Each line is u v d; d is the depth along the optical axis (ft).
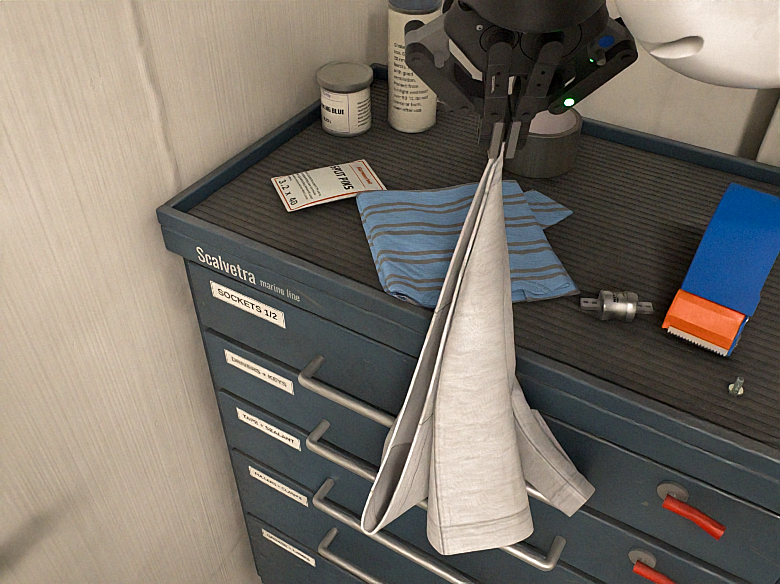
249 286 2.603
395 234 2.496
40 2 1.987
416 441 1.781
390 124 3.185
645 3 0.455
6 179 2.083
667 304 2.323
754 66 0.508
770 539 1.974
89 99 2.236
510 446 1.729
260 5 2.765
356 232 2.602
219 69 2.691
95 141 2.311
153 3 2.322
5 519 2.537
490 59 1.222
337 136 3.128
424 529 2.938
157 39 2.387
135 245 2.627
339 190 2.721
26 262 2.242
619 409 1.979
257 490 3.586
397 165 2.952
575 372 2.020
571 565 2.587
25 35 1.982
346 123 3.078
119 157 2.420
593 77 1.296
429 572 3.132
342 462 2.700
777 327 2.246
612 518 2.319
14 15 1.935
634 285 2.393
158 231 2.706
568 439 2.168
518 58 1.258
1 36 1.924
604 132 3.122
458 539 1.744
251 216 2.672
